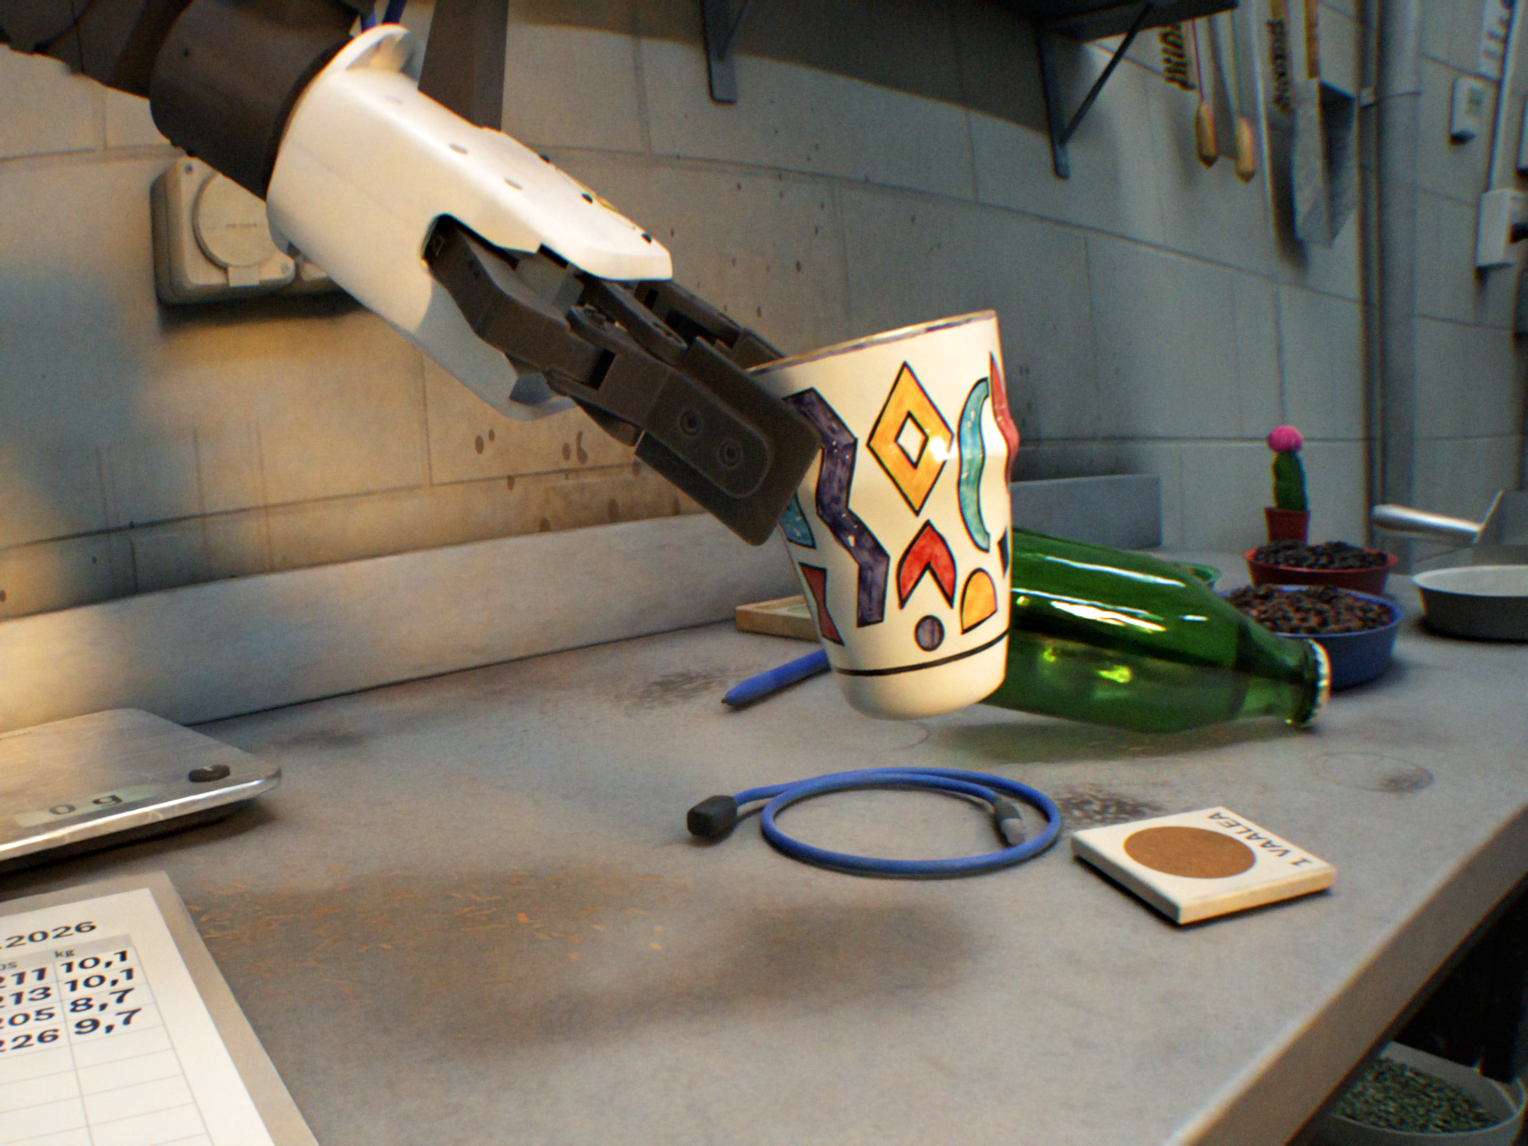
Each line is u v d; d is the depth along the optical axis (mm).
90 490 702
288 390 752
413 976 360
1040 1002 296
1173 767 466
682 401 308
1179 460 1261
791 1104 270
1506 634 626
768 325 925
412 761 599
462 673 802
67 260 674
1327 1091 276
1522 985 527
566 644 842
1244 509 1367
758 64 891
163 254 680
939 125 999
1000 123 1042
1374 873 328
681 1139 262
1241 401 1341
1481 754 424
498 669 804
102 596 714
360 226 325
